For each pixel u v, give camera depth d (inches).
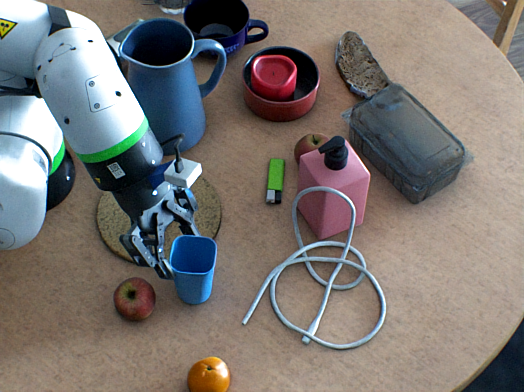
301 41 80.07
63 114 58.30
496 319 67.49
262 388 64.53
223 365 63.53
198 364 63.27
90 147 59.21
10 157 61.42
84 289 67.99
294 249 70.00
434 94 77.53
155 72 68.50
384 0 82.60
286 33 80.48
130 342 66.02
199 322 66.89
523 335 79.19
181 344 66.02
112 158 59.60
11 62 61.38
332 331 66.76
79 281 68.31
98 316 66.96
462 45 80.22
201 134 74.36
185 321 66.90
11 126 62.40
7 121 62.52
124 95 59.05
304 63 77.00
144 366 65.15
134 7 81.59
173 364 65.27
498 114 76.64
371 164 73.93
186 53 70.97
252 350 65.91
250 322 66.97
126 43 69.40
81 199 71.78
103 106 58.15
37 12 61.44
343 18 81.46
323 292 68.27
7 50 60.84
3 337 66.01
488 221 71.56
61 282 68.24
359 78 77.48
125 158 59.76
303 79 77.65
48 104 58.52
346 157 66.38
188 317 67.06
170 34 70.89
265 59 74.92
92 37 60.19
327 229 69.65
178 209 64.35
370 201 72.23
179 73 69.39
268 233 70.63
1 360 65.15
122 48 68.98
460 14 81.97
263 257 69.61
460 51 79.88
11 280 68.23
